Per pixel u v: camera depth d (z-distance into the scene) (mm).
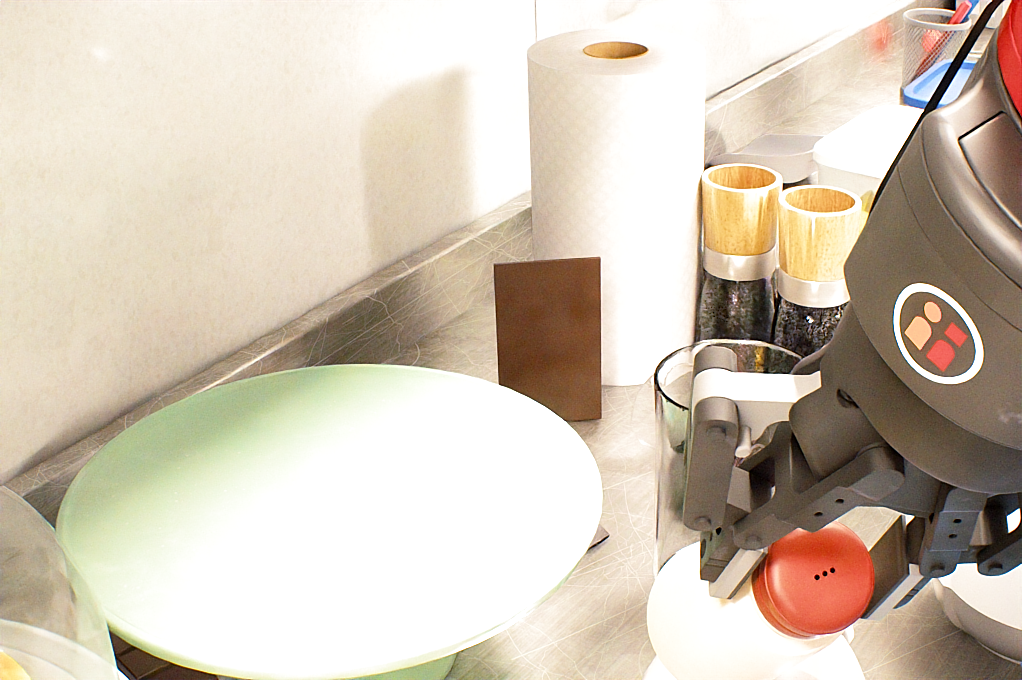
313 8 954
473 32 1110
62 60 788
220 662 602
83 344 856
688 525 421
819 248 939
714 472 397
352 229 1047
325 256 1029
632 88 933
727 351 390
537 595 642
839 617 442
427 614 636
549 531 692
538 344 961
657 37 1013
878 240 295
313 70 970
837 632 468
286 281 1000
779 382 384
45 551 834
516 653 766
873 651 753
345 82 1000
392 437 777
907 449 348
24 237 797
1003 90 284
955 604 737
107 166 838
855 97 1643
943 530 405
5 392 812
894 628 769
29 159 787
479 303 1163
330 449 767
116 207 852
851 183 1387
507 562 670
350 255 1052
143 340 898
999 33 291
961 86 1388
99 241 847
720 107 1425
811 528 408
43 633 619
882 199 294
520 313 949
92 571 668
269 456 762
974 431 294
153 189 874
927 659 743
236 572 667
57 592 821
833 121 1562
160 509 717
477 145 1151
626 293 999
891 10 1787
